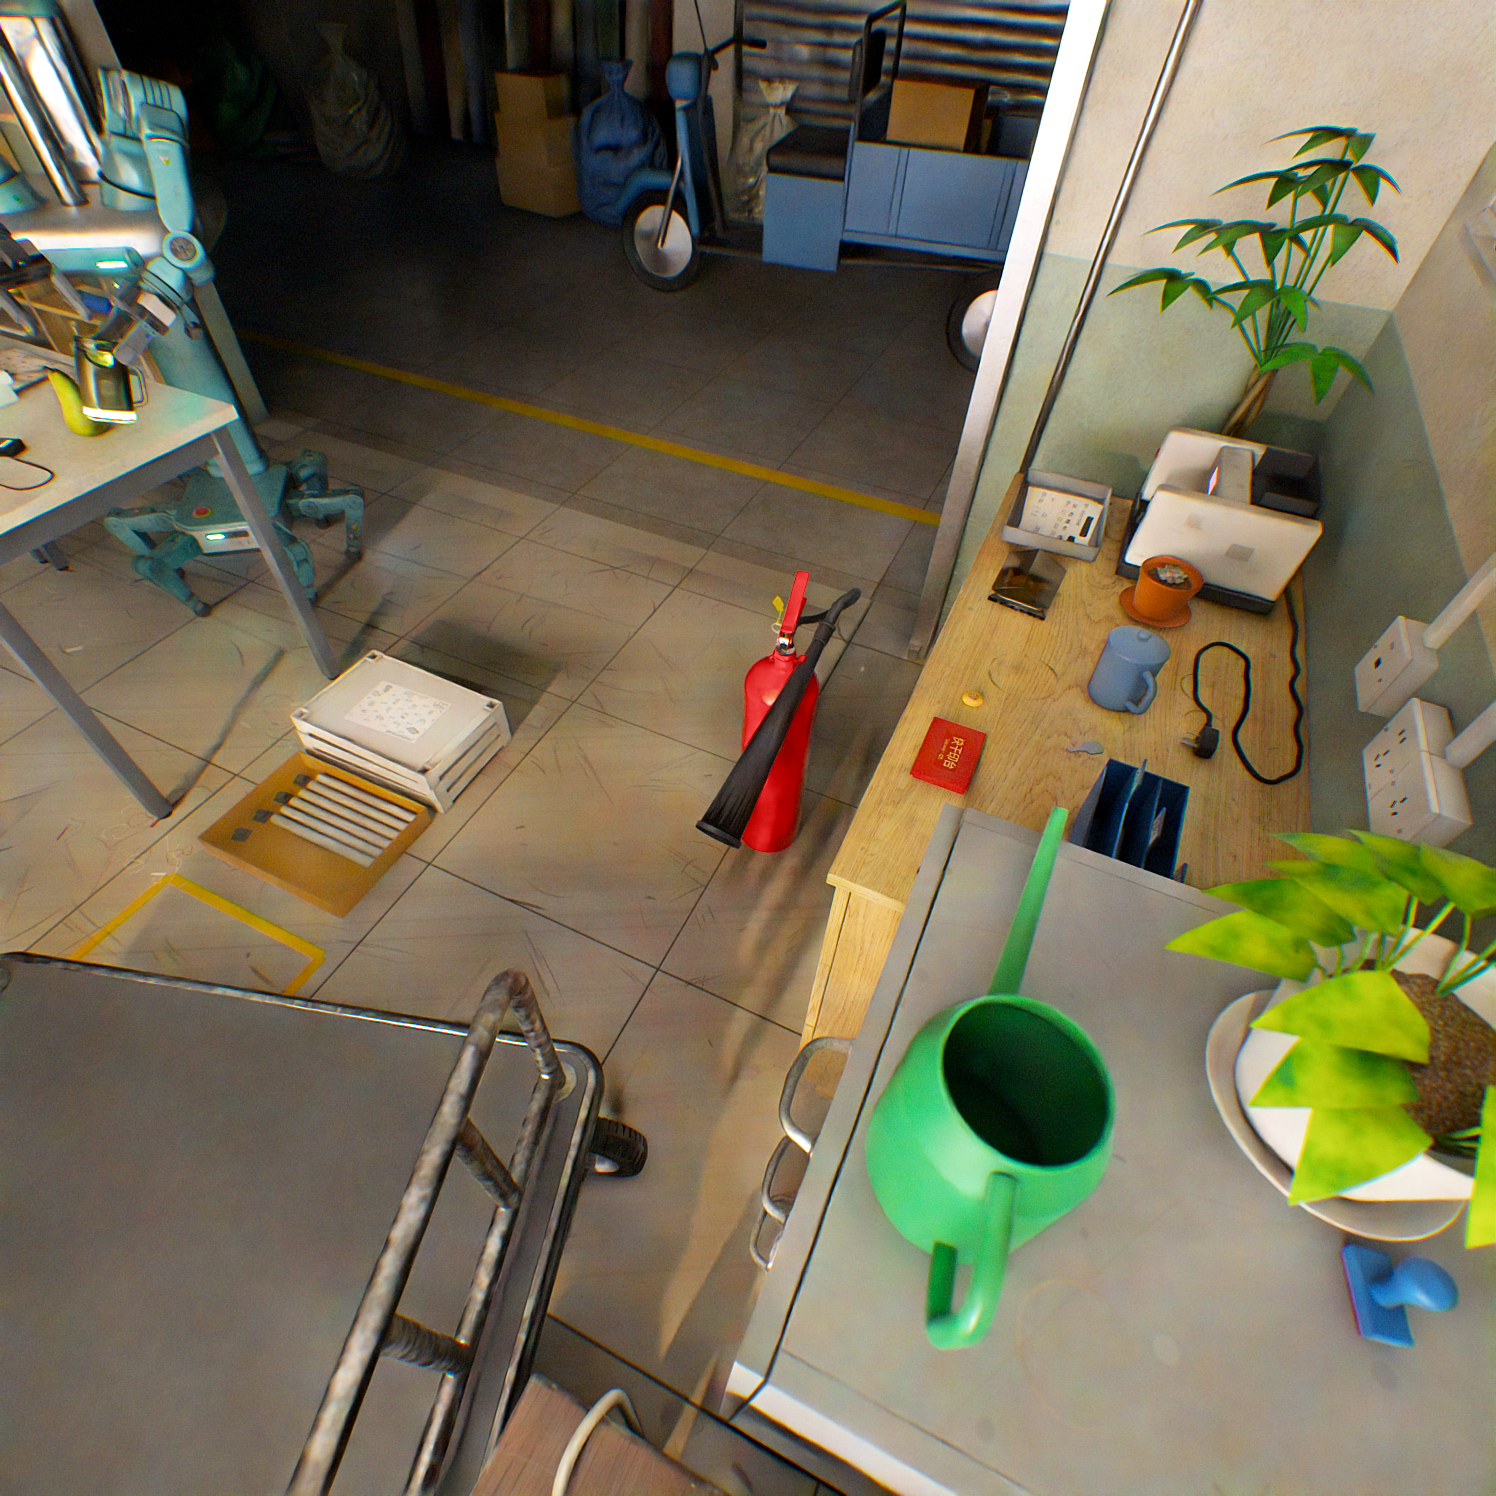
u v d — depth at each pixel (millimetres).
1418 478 1089
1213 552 1268
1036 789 1041
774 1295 452
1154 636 1102
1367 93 1289
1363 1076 386
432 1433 883
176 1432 926
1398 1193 446
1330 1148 383
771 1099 1487
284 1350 980
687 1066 1522
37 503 1390
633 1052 1536
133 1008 1260
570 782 1984
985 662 1208
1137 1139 513
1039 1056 463
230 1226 1066
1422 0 1202
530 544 2674
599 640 2354
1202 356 1626
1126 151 1461
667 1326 1249
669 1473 604
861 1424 413
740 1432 1168
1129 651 1079
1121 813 893
